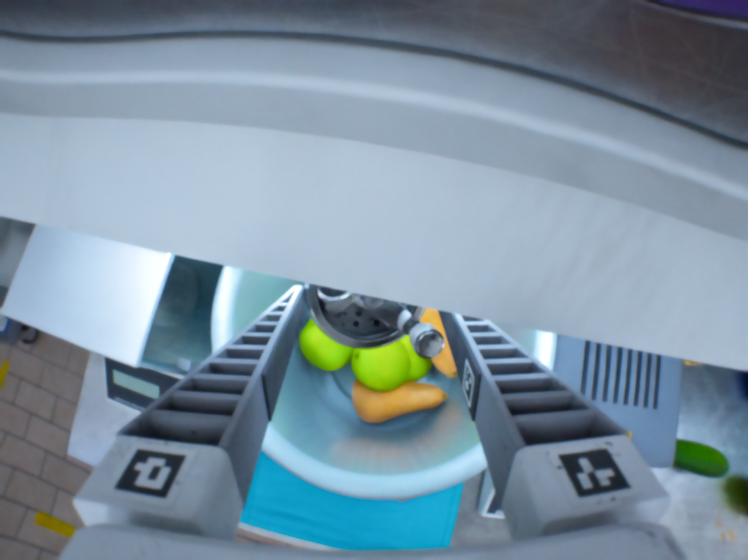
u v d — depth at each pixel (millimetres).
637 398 394
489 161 99
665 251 102
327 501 519
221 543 58
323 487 284
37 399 1405
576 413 99
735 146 82
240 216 118
